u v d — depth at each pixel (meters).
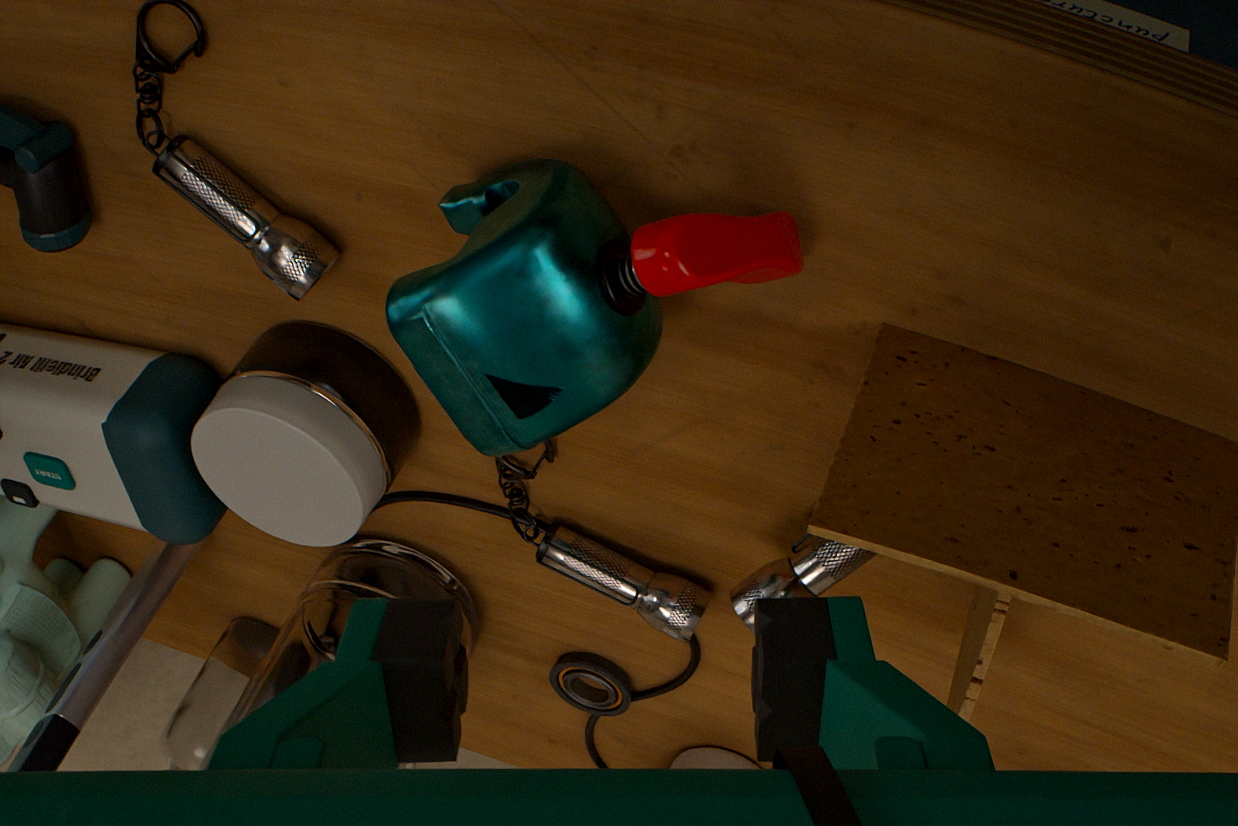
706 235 0.259
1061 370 0.310
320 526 0.413
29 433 0.420
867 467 0.294
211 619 0.586
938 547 0.283
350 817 0.130
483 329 0.287
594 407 0.310
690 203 0.307
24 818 0.131
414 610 0.173
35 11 0.307
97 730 0.674
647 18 0.264
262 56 0.304
